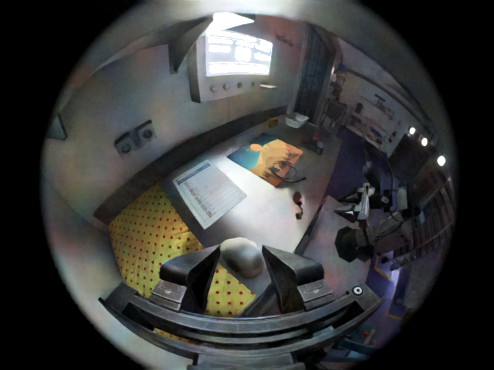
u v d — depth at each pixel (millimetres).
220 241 375
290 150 713
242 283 295
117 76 139
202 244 362
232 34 267
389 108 2059
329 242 519
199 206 447
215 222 416
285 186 538
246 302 255
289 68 783
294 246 375
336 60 1555
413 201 135
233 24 149
